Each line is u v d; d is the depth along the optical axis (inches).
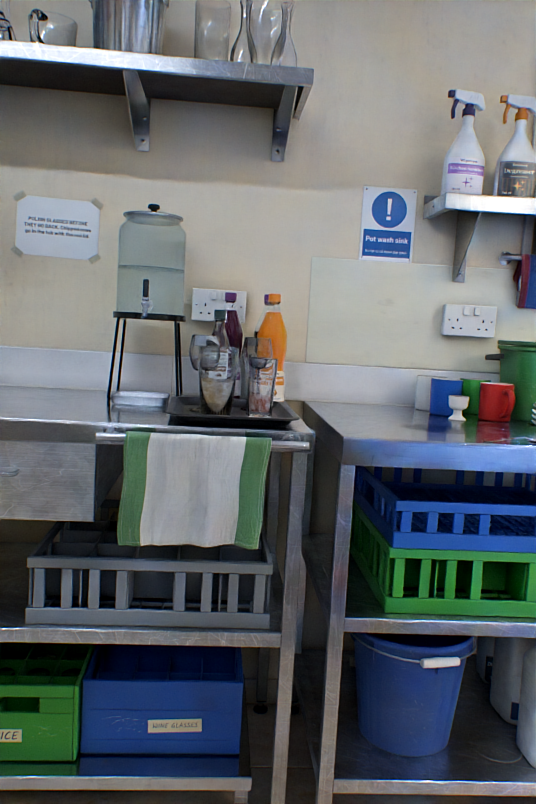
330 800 59.22
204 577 58.90
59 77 70.72
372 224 78.58
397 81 77.24
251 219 77.71
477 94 73.14
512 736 67.16
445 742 64.20
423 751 62.81
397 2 76.35
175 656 74.85
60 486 55.45
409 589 63.39
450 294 80.07
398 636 70.90
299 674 76.38
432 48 77.13
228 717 64.95
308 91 67.14
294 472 57.60
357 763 61.45
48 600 61.29
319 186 77.85
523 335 81.19
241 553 66.94
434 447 55.16
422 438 56.17
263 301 78.77
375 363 80.32
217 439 53.45
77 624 58.50
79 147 75.62
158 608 62.77
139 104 75.40
